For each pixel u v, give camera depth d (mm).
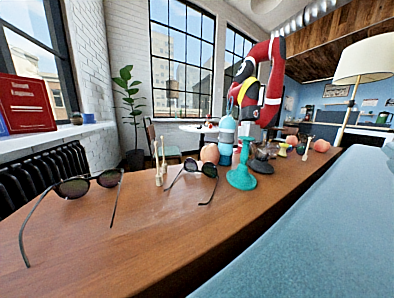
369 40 718
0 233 128
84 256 120
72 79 885
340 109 3557
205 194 252
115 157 1615
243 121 469
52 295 88
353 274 68
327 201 139
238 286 67
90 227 155
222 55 2405
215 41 2308
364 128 2174
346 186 173
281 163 438
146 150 2104
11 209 335
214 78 2481
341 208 127
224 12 2182
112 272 111
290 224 112
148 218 182
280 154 514
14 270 99
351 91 3271
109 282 103
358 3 1592
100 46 1265
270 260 80
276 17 2365
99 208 189
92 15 1089
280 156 517
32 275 98
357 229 99
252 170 373
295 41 2553
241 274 74
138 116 1898
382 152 426
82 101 970
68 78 864
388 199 140
